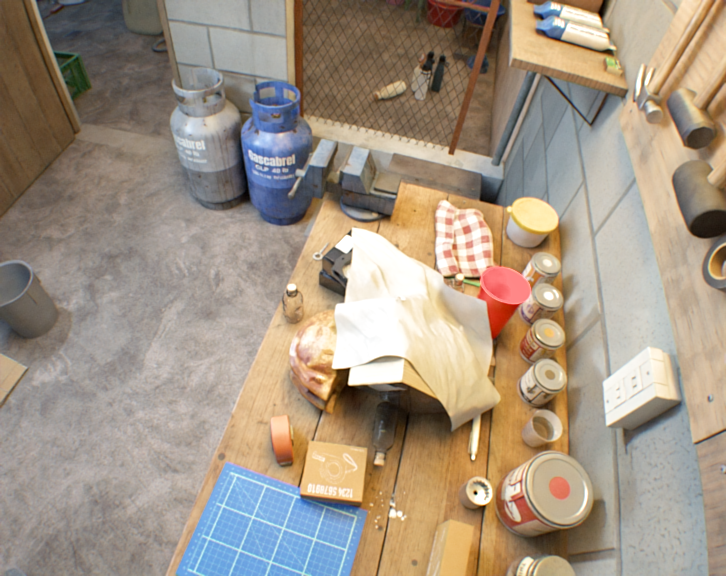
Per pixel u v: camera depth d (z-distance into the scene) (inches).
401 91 115.15
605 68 34.58
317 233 38.77
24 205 79.95
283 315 33.31
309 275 35.88
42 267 72.00
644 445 21.59
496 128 102.85
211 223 82.45
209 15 65.11
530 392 30.23
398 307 25.90
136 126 97.92
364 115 110.02
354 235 33.60
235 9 63.64
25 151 79.23
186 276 74.57
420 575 23.95
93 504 51.73
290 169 72.10
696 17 21.37
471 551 25.00
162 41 123.21
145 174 88.54
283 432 25.53
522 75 83.95
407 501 26.40
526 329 35.16
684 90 21.33
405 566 24.17
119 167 89.03
